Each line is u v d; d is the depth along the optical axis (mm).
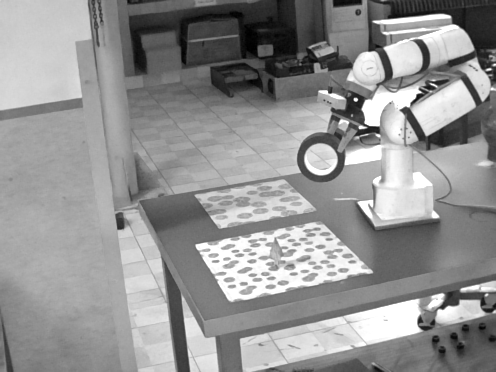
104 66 4534
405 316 3377
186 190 4865
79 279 2225
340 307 1901
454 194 2364
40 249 2170
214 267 2051
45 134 2082
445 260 1992
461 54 2086
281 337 3306
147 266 3981
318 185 2506
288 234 2197
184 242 2201
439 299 3281
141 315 3548
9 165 2080
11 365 2168
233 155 5374
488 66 6011
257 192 2487
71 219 2169
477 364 2659
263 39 7321
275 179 2578
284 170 5052
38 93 2046
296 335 3311
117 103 4607
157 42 7245
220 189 2534
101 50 4507
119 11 6968
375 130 5452
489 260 1980
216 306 1873
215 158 5346
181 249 2162
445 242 2083
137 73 7259
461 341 2796
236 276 1998
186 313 3538
